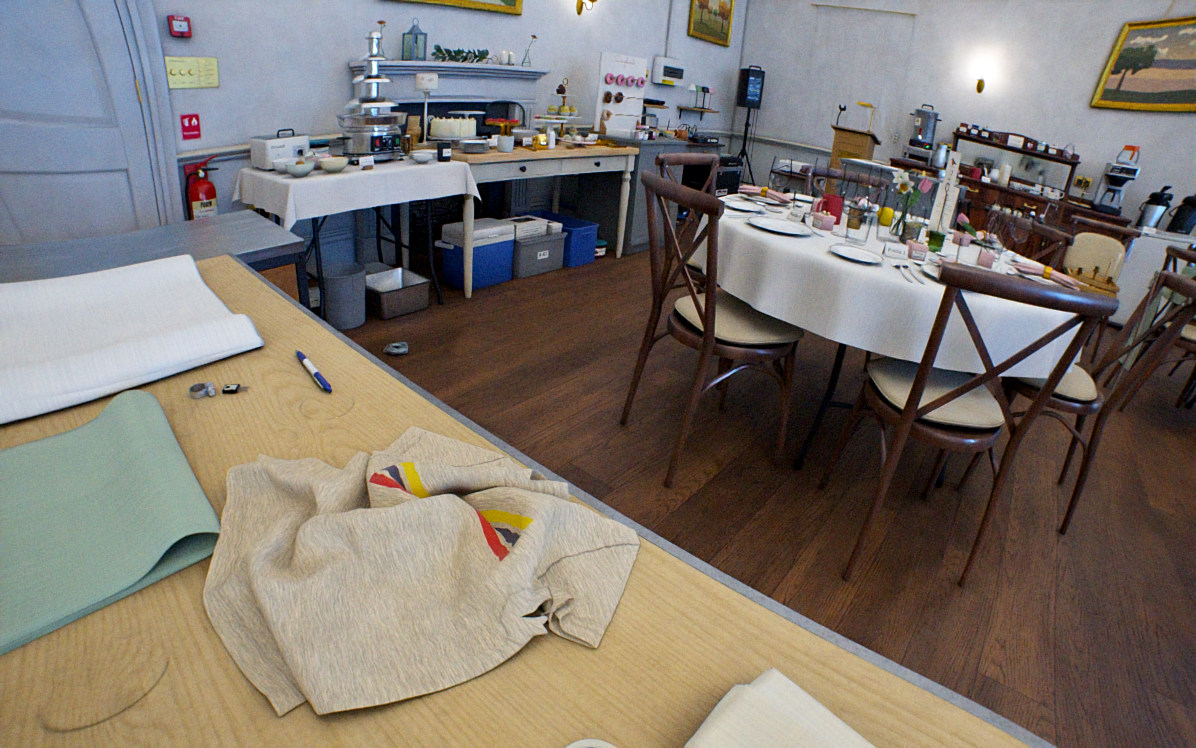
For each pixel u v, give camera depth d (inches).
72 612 12.41
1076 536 62.57
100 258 50.39
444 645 14.11
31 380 20.48
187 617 13.18
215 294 34.55
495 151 116.01
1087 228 155.27
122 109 81.69
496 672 13.70
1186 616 51.04
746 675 14.16
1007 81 172.71
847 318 55.49
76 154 78.89
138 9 78.09
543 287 131.28
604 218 162.67
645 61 161.12
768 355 65.20
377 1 111.78
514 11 140.21
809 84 223.33
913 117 200.35
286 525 16.30
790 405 90.83
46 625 12.04
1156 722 40.41
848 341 56.26
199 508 15.98
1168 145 148.85
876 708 13.02
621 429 80.52
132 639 12.22
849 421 65.17
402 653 13.68
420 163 101.23
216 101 93.92
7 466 17.06
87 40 75.70
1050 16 157.70
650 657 14.62
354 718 11.70
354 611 14.35
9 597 12.64
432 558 16.33
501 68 138.14
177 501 15.71
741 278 66.38
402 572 16.03
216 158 97.87
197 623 13.09
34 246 52.62
